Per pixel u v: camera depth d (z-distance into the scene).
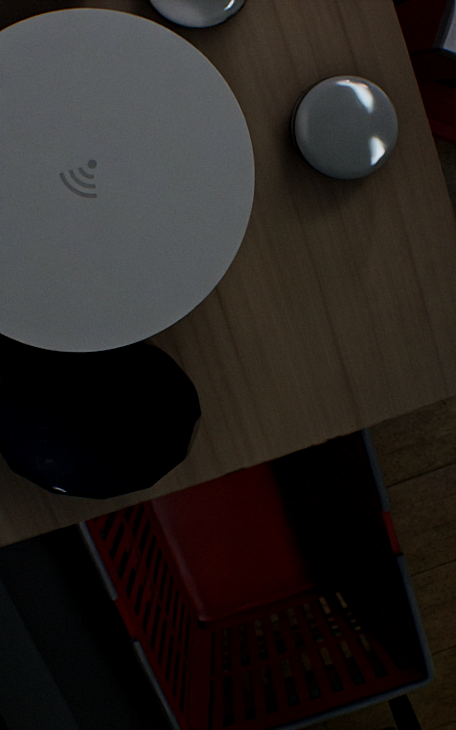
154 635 1.002
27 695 0.829
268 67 0.363
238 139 0.253
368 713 1.422
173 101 0.248
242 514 1.154
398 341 0.405
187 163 0.251
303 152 0.359
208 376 0.402
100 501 0.415
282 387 0.406
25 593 0.843
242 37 0.359
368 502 0.988
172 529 1.152
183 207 0.253
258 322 0.396
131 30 0.242
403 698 1.247
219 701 1.056
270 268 0.389
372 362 0.406
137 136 0.247
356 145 0.355
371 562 1.065
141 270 0.253
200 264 0.256
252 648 1.123
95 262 0.251
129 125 0.247
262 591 1.192
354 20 0.360
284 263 0.389
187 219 0.254
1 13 0.346
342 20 0.360
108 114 0.245
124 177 0.249
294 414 0.411
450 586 1.360
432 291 0.399
